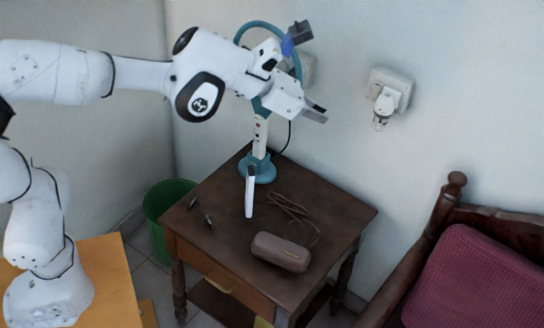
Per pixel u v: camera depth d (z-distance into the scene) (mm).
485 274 1427
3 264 1577
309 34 1107
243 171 1754
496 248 1416
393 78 1409
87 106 1765
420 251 1563
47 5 1465
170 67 1199
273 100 1178
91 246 1640
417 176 1587
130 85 1182
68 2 1514
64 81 1019
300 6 1499
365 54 1460
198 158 2217
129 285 1564
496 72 1272
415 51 1366
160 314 2080
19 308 1423
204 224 1623
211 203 1678
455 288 1475
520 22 1178
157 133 2142
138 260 2229
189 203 1671
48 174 1283
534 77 1226
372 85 1459
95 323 1480
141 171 2179
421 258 1553
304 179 1773
